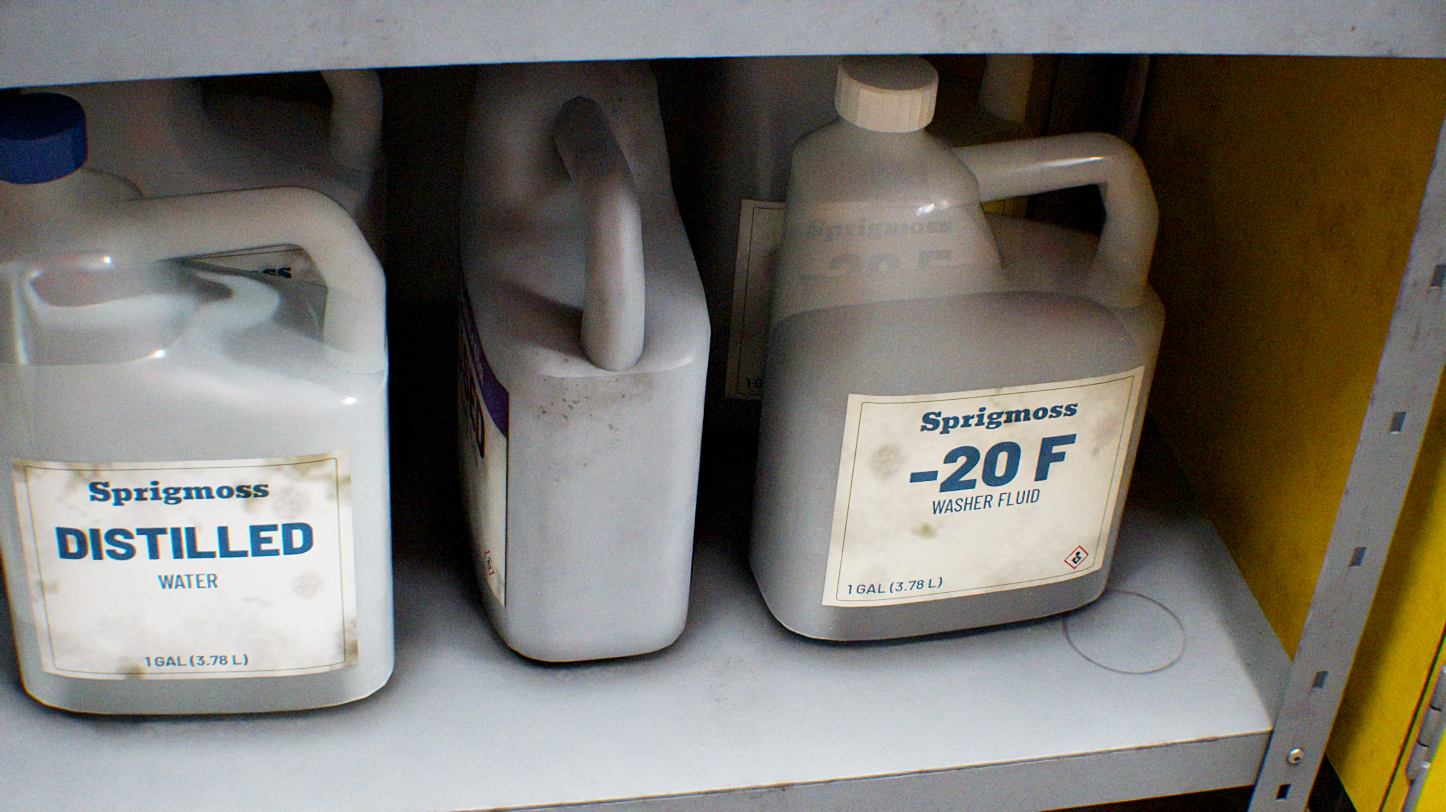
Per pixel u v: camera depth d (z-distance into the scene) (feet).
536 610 3.344
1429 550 3.298
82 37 2.342
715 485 3.849
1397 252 3.349
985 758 3.338
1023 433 3.336
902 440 3.280
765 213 3.679
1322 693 3.403
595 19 2.474
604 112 3.253
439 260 4.218
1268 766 3.478
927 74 3.090
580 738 3.302
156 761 3.170
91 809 3.074
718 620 3.554
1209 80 4.010
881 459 3.294
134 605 3.088
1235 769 3.475
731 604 3.590
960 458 3.329
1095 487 3.457
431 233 4.179
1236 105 3.902
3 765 3.124
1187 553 3.799
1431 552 3.292
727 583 3.633
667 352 3.141
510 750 3.267
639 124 3.293
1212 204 4.038
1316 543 3.689
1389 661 3.442
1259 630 3.641
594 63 3.280
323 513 3.058
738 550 3.706
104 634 3.112
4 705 3.229
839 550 3.391
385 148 4.051
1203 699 3.487
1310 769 3.508
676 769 3.265
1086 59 4.238
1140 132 4.357
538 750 3.272
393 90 3.984
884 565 3.417
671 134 4.166
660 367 3.128
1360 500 3.170
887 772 3.298
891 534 3.383
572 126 3.181
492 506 3.320
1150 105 4.296
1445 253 2.931
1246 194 3.888
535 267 3.212
